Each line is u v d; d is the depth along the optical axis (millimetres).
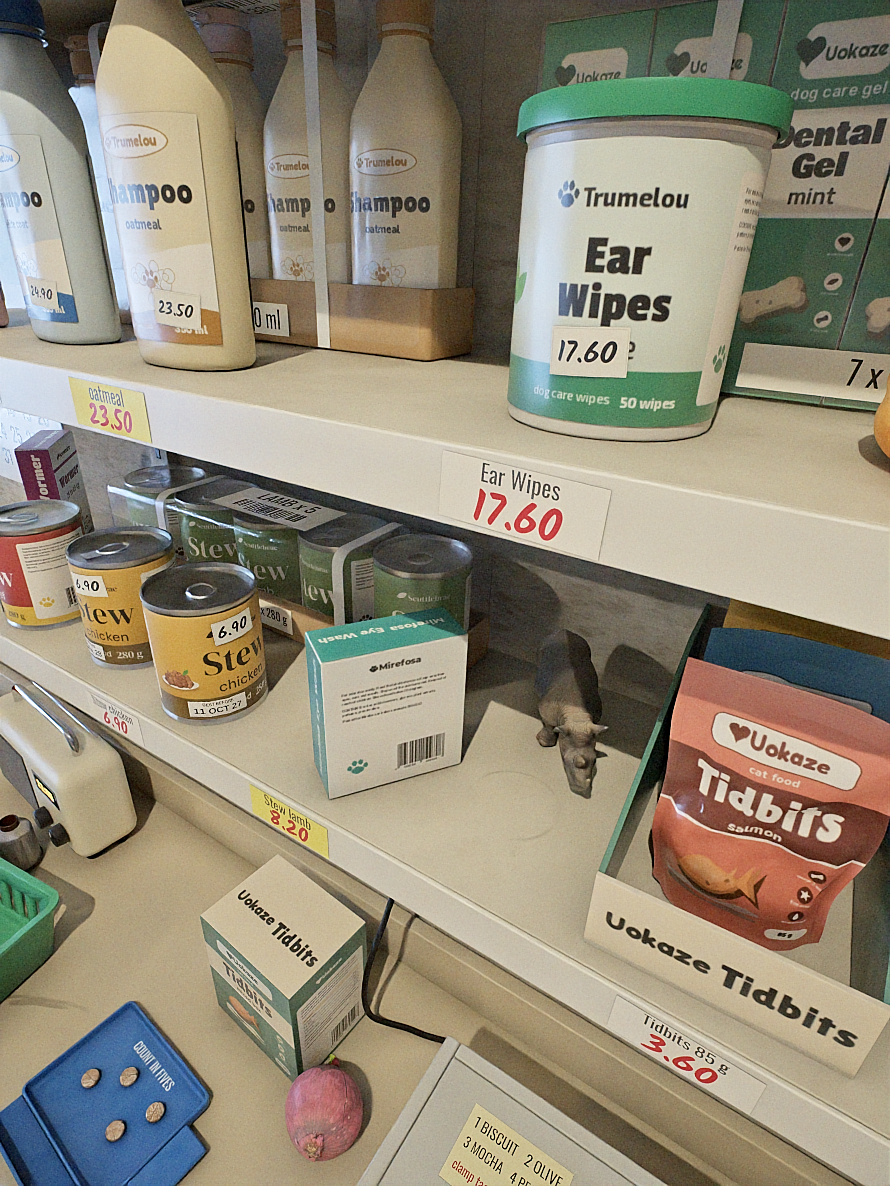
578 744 375
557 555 488
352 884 789
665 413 233
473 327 456
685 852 298
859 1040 250
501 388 329
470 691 482
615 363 225
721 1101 613
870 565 172
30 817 956
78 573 460
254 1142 616
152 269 325
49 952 762
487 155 408
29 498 629
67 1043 687
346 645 351
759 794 271
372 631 365
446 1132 455
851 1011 246
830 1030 255
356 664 345
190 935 799
